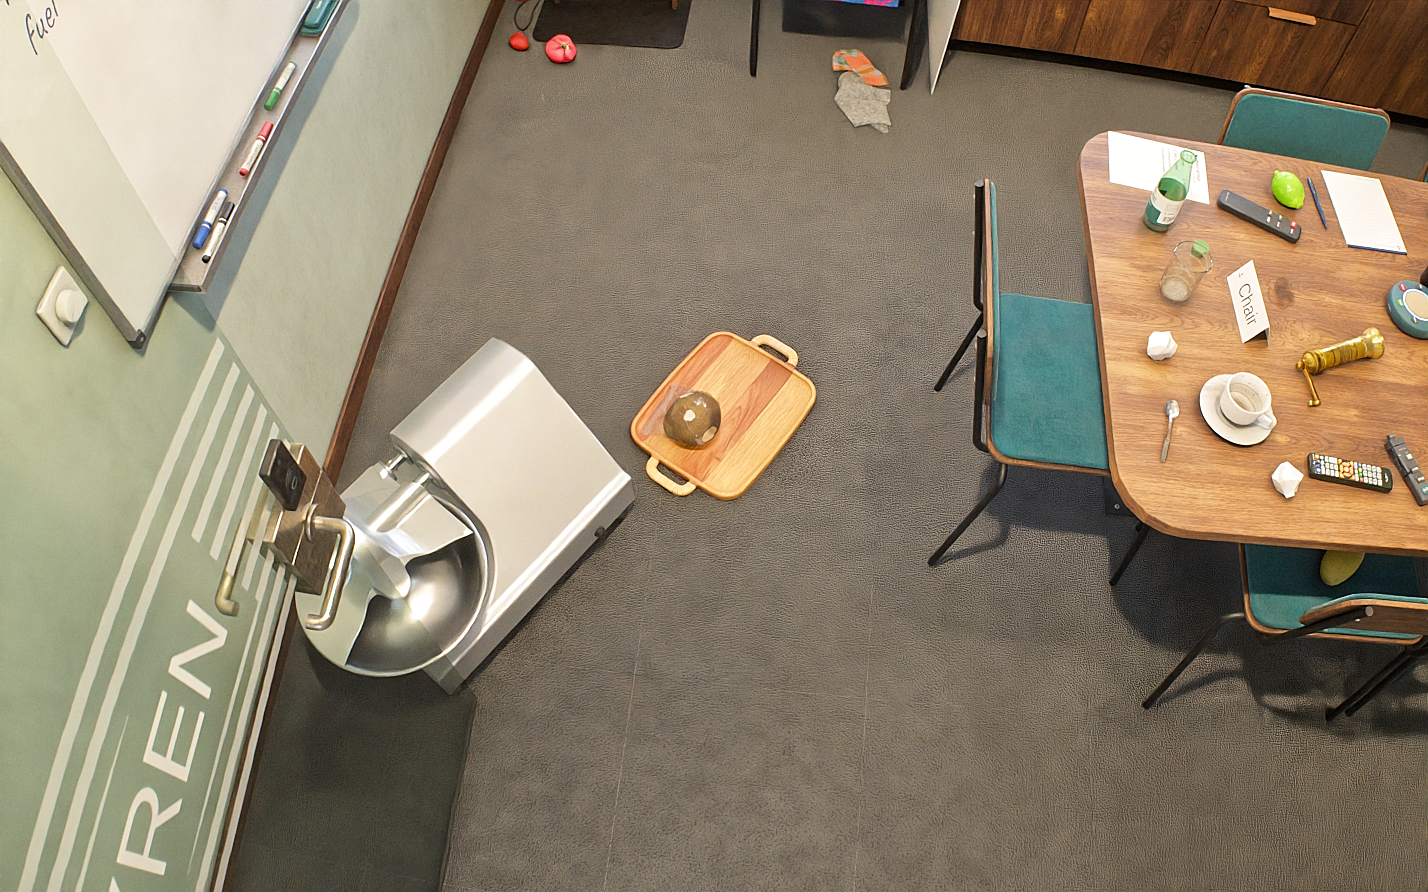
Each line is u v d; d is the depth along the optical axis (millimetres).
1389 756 2066
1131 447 1632
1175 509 1575
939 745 2114
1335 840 1977
